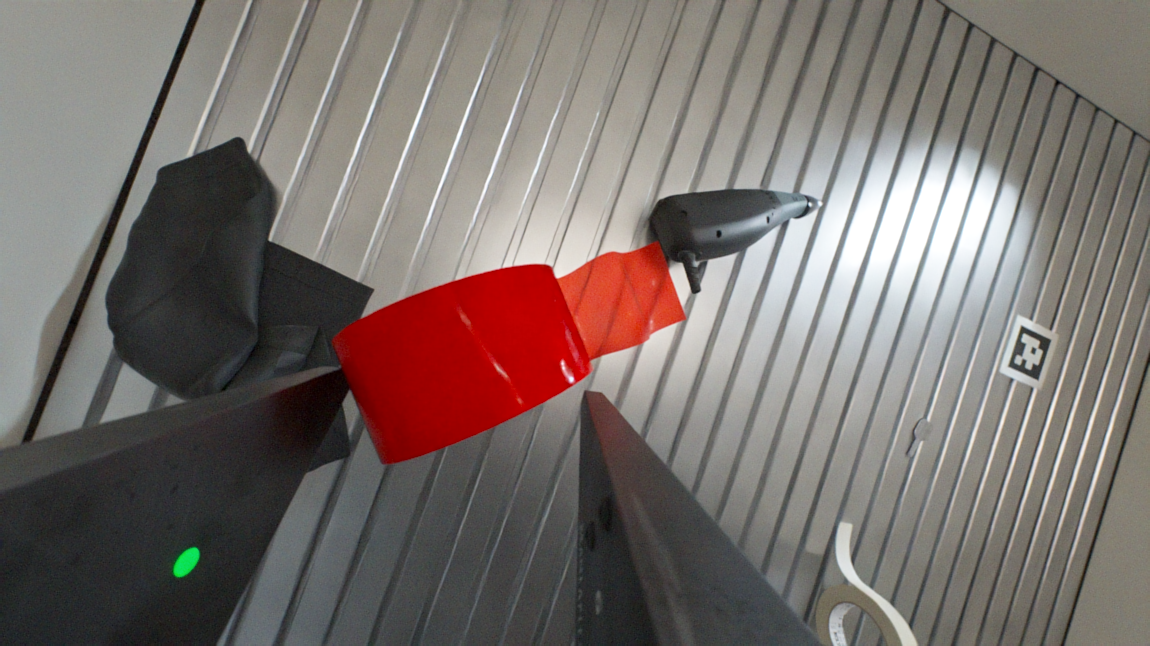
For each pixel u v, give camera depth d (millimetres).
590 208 359
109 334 292
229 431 80
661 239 340
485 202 353
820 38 399
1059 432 482
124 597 62
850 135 410
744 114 386
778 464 407
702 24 374
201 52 297
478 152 339
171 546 70
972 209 444
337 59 315
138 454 62
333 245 319
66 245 269
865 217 417
